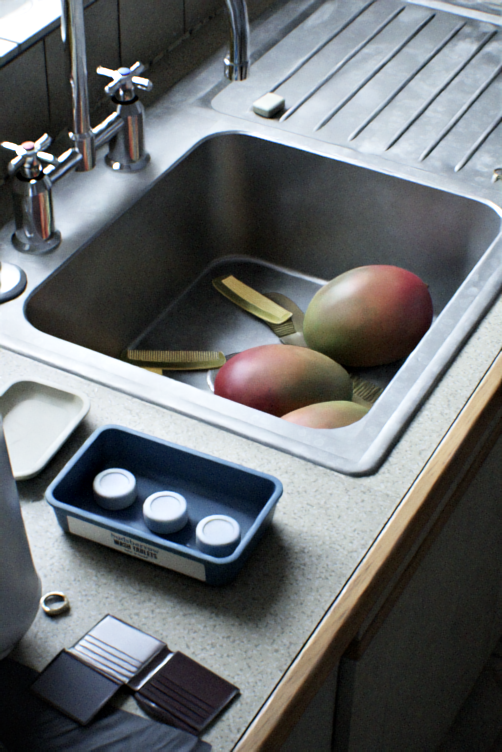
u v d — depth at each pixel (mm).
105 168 1686
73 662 1133
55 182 1552
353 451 1330
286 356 1550
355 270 1667
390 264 1753
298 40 1946
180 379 1671
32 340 1446
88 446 1276
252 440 1342
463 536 1676
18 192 1518
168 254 1738
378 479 1306
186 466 1282
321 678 1166
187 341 1723
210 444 1339
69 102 1549
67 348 1437
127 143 1659
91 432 1349
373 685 1519
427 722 1858
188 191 1740
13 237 1568
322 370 1551
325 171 1729
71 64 1517
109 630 1166
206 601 1196
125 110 1635
